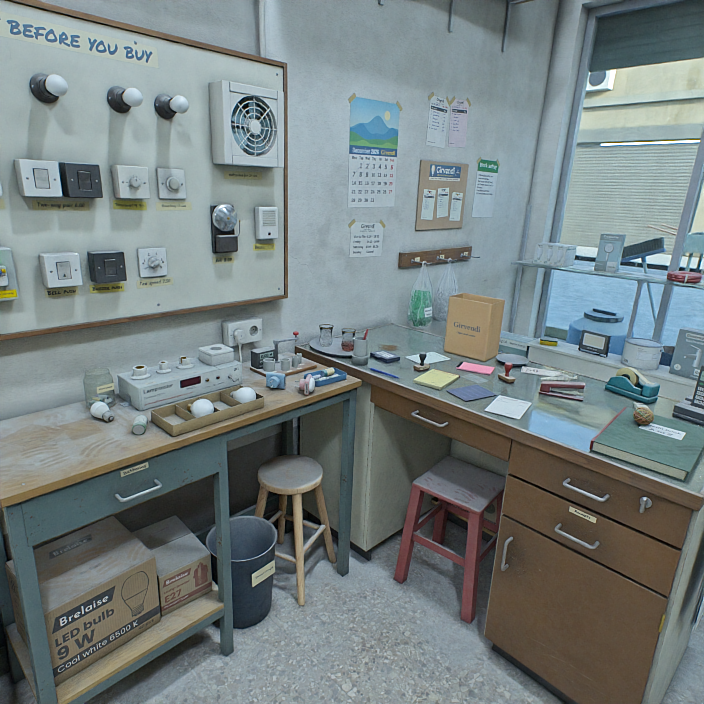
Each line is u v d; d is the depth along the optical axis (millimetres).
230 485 2121
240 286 1851
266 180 1819
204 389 1675
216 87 1568
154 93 1492
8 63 1251
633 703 1415
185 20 1558
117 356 1659
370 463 2001
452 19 2344
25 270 1375
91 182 1395
